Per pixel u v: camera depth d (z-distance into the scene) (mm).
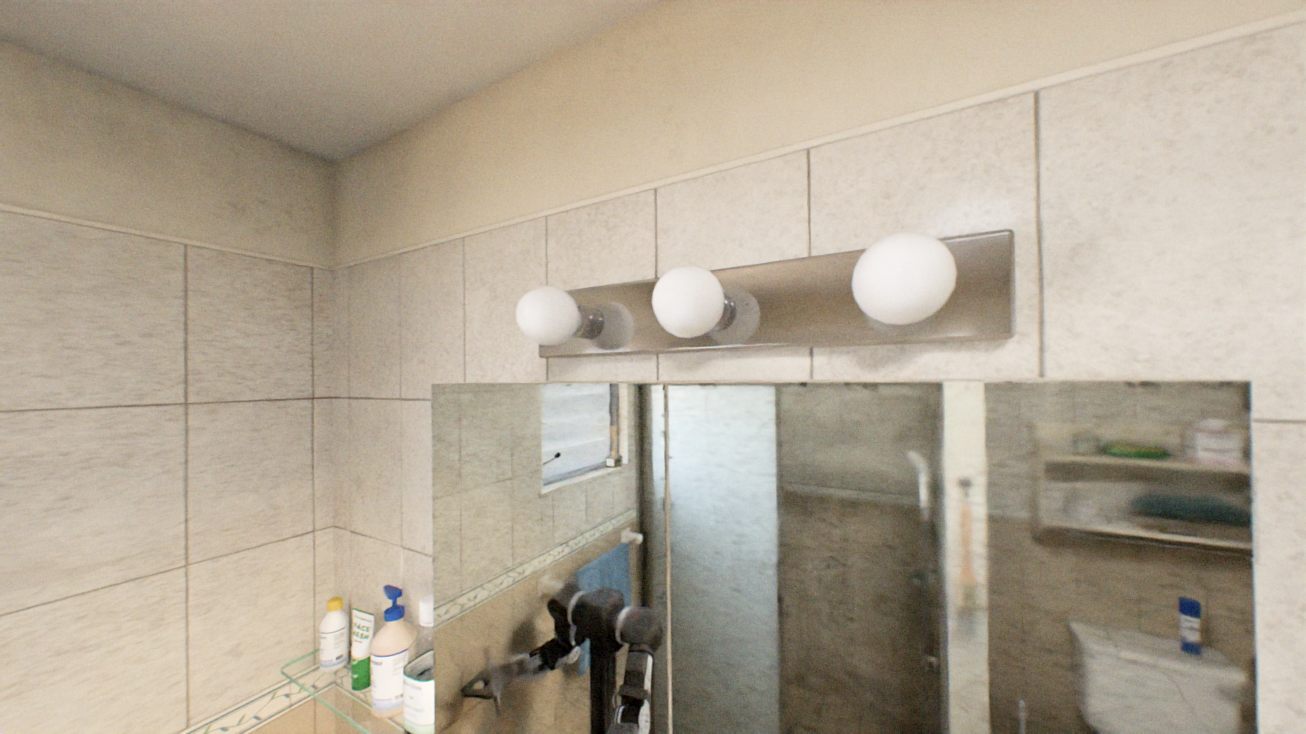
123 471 748
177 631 801
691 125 581
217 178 863
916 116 446
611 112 644
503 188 757
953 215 431
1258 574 335
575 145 678
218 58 698
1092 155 381
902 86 460
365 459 956
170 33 647
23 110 672
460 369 799
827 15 497
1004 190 411
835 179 485
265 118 858
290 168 968
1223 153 344
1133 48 375
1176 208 357
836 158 484
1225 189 344
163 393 790
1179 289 356
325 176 1027
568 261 673
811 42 506
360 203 983
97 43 664
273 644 923
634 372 614
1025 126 404
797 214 505
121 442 746
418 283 862
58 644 688
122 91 758
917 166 446
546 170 708
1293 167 327
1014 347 408
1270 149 333
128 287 756
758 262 527
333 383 1024
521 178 735
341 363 1006
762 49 534
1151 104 364
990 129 417
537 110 717
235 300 878
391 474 907
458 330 802
